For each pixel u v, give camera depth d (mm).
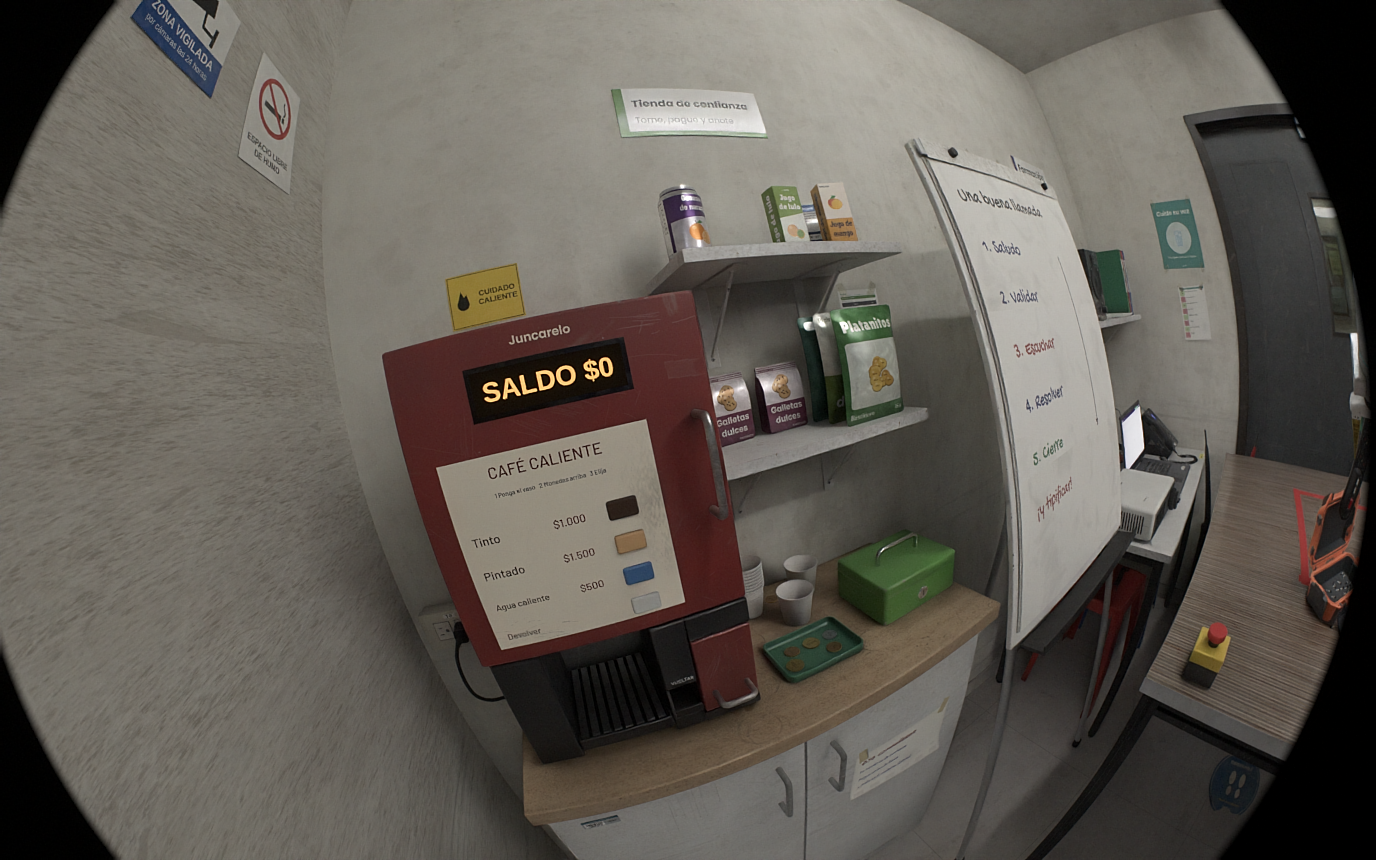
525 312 636
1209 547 358
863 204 788
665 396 403
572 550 393
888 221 810
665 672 434
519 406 367
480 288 612
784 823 493
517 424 369
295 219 428
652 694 482
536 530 382
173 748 83
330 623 384
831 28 731
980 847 530
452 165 572
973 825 513
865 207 789
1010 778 701
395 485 605
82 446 85
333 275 538
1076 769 575
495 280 617
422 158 555
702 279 630
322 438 488
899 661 483
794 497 801
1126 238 939
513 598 381
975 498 974
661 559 418
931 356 873
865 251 566
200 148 183
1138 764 409
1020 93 993
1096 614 1129
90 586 69
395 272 571
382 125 520
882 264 812
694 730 457
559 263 643
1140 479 711
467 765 572
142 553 134
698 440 416
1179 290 756
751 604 676
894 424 608
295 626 314
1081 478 564
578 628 401
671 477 412
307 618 341
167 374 191
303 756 225
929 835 654
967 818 648
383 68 494
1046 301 556
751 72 690
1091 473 579
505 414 364
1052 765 649
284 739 214
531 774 401
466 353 350
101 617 71
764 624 662
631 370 392
